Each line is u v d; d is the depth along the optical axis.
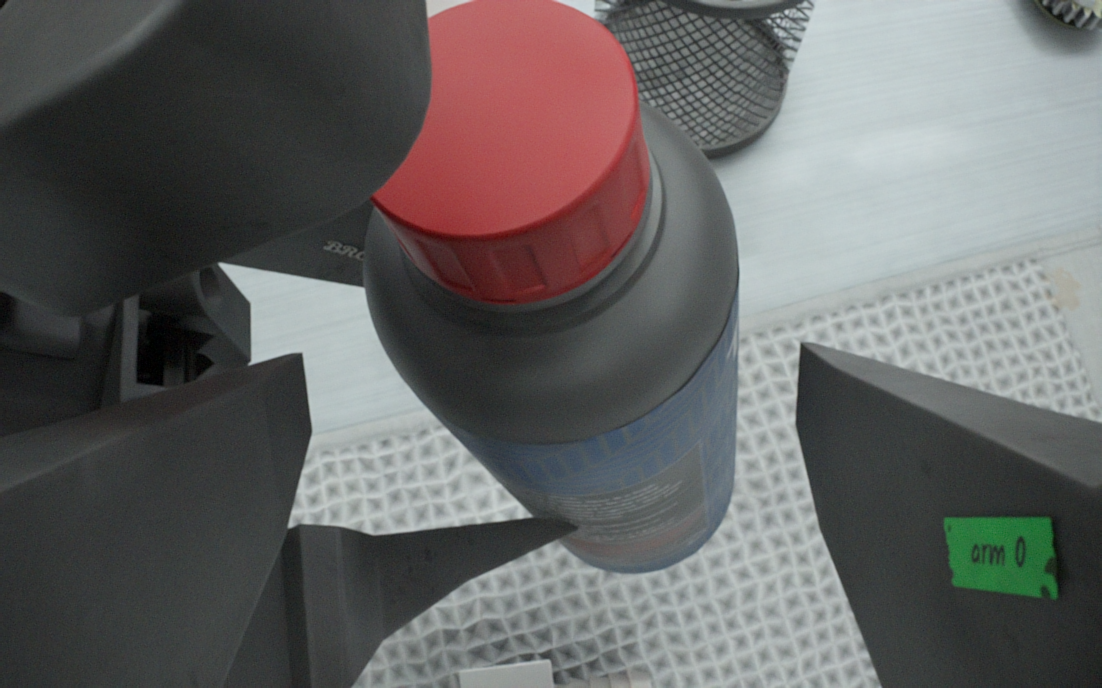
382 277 0.132
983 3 0.400
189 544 0.081
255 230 0.073
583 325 0.121
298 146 0.064
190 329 0.132
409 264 0.127
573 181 0.101
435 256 0.109
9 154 0.058
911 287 0.350
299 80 0.061
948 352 0.342
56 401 0.114
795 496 0.325
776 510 0.324
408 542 0.152
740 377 0.339
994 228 0.362
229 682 0.113
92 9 0.054
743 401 0.337
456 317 0.123
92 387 0.116
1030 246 0.356
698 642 0.309
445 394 0.129
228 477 0.088
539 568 0.318
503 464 0.150
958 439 0.068
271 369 0.099
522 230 0.100
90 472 0.067
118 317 0.117
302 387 0.109
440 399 0.130
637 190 0.114
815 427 0.100
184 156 0.062
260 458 0.094
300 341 0.349
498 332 0.122
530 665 0.281
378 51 0.066
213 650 0.084
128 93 0.055
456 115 0.107
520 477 0.156
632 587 0.316
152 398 0.085
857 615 0.088
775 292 0.353
